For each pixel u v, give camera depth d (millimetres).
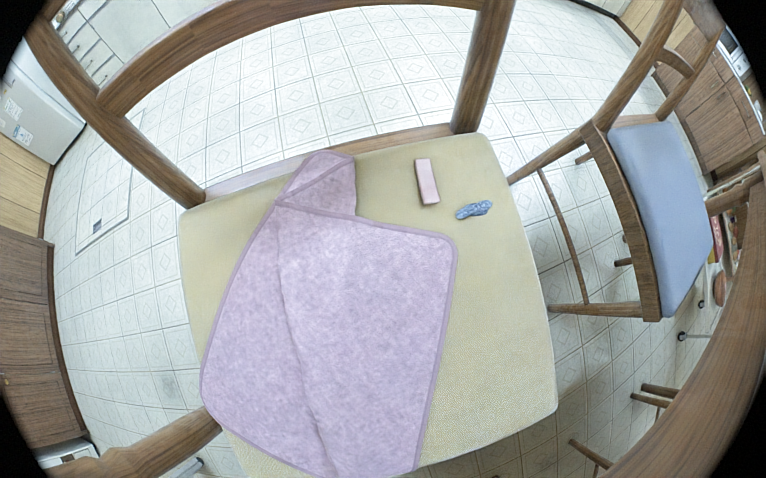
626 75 213
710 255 453
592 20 1084
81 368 583
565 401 604
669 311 236
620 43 1045
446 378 228
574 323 660
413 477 568
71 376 558
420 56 866
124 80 113
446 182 267
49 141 631
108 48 594
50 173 807
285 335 235
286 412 218
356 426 208
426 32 905
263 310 240
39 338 401
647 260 285
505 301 242
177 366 635
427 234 254
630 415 553
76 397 528
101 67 662
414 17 933
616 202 339
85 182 798
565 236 533
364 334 229
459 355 233
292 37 909
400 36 896
